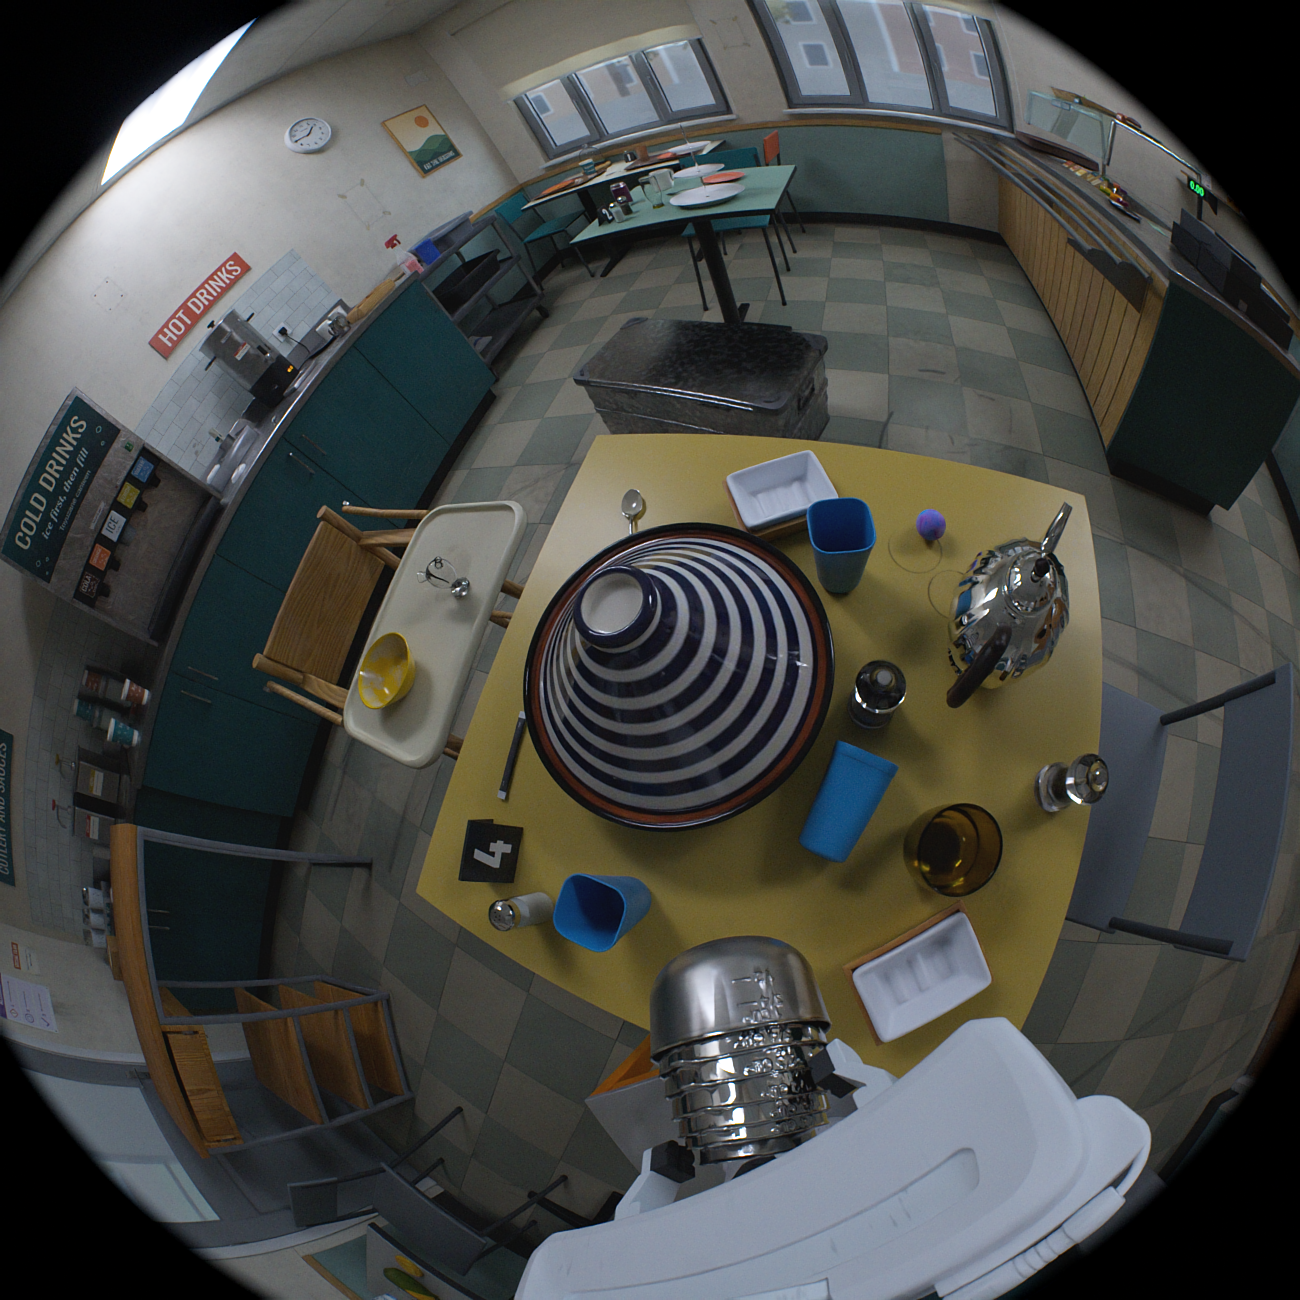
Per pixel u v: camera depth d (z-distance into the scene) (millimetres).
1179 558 800
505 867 488
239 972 1294
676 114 1502
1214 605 693
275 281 1237
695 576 381
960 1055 72
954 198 1389
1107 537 951
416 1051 1152
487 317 2497
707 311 1936
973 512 451
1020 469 1137
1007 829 338
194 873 1168
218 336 991
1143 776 451
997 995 278
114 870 652
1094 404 935
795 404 1188
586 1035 1034
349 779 1666
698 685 352
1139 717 484
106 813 940
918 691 418
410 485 1873
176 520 1094
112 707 1004
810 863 401
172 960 961
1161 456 737
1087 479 1025
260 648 1383
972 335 1369
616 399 1482
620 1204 91
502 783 538
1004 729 371
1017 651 299
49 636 732
